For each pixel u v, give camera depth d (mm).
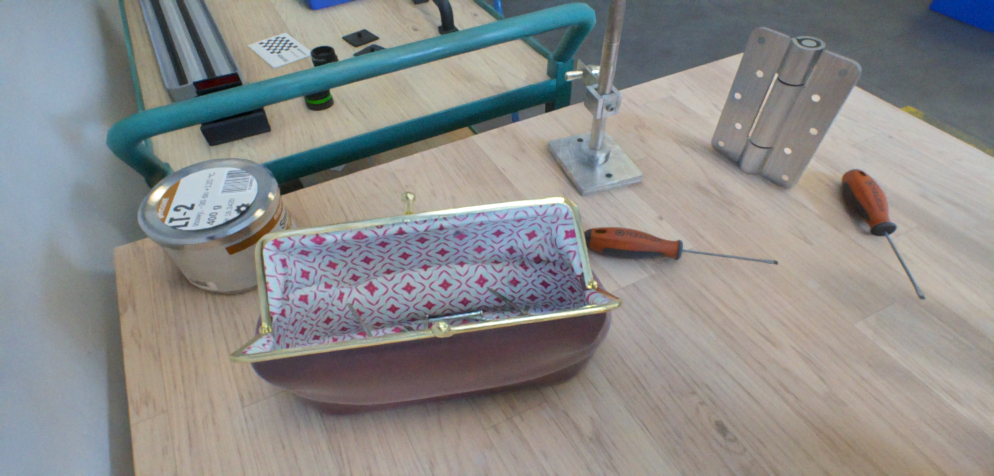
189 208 409
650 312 417
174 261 420
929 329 399
